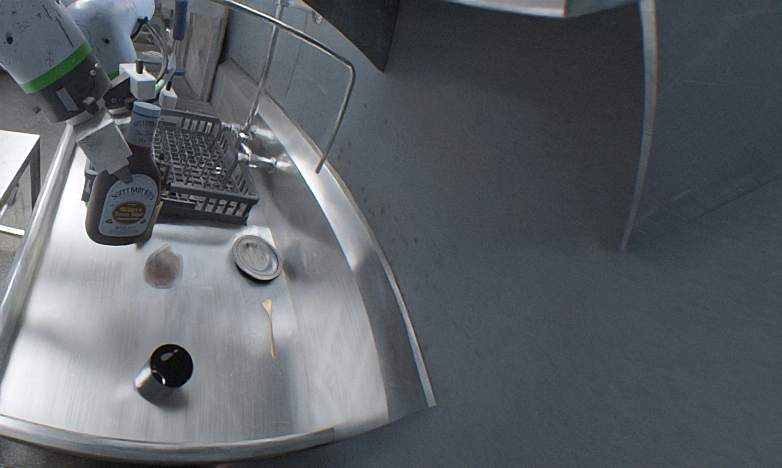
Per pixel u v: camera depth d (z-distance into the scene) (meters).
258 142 0.851
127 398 0.440
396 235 0.282
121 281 0.637
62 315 0.580
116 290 0.620
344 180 0.467
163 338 0.524
